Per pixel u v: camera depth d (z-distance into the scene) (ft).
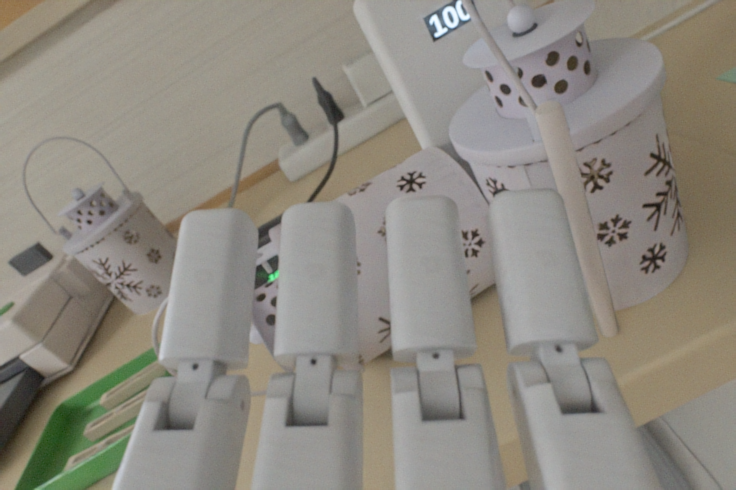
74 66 1.497
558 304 0.247
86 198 1.197
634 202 0.505
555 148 0.397
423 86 0.674
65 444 0.969
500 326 0.661
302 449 0.213
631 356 0.531
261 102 1.636
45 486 0.804
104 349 1.272
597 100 0.474
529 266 0.258
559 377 0.234
